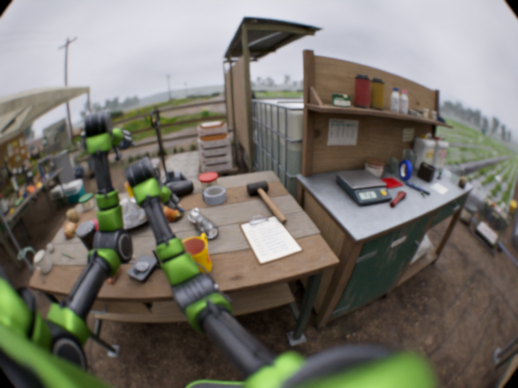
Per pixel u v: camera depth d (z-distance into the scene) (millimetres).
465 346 473
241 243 727
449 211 899
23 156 2274
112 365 686
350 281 818
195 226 820
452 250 1393
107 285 509
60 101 2397
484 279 878
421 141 1059
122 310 571
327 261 625
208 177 1067
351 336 979
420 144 1073
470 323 617
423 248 1235
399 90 980
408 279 1275
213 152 2882
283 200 978
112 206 449
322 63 828
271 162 1500
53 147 3260
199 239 609
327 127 1001
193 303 371
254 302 1047
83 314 231
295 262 634
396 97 857
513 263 705
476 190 1881
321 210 940
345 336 989
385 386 52
